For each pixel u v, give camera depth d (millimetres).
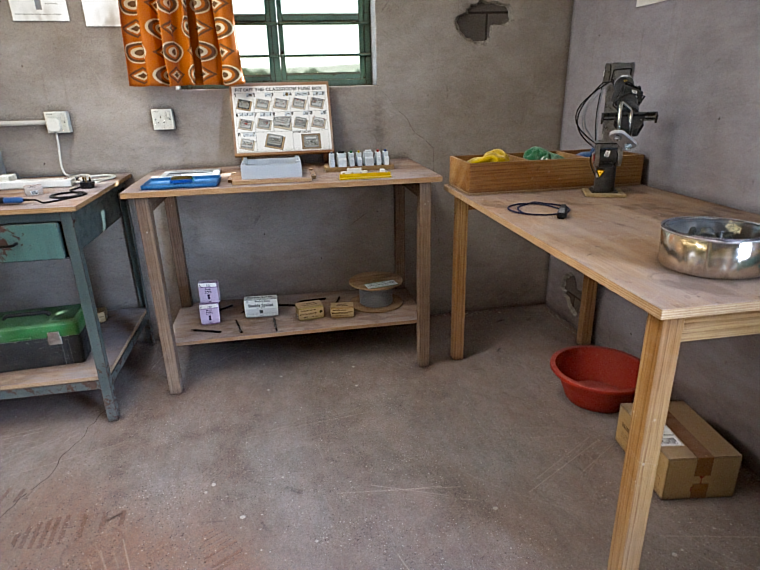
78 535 1578
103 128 2405
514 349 2592
